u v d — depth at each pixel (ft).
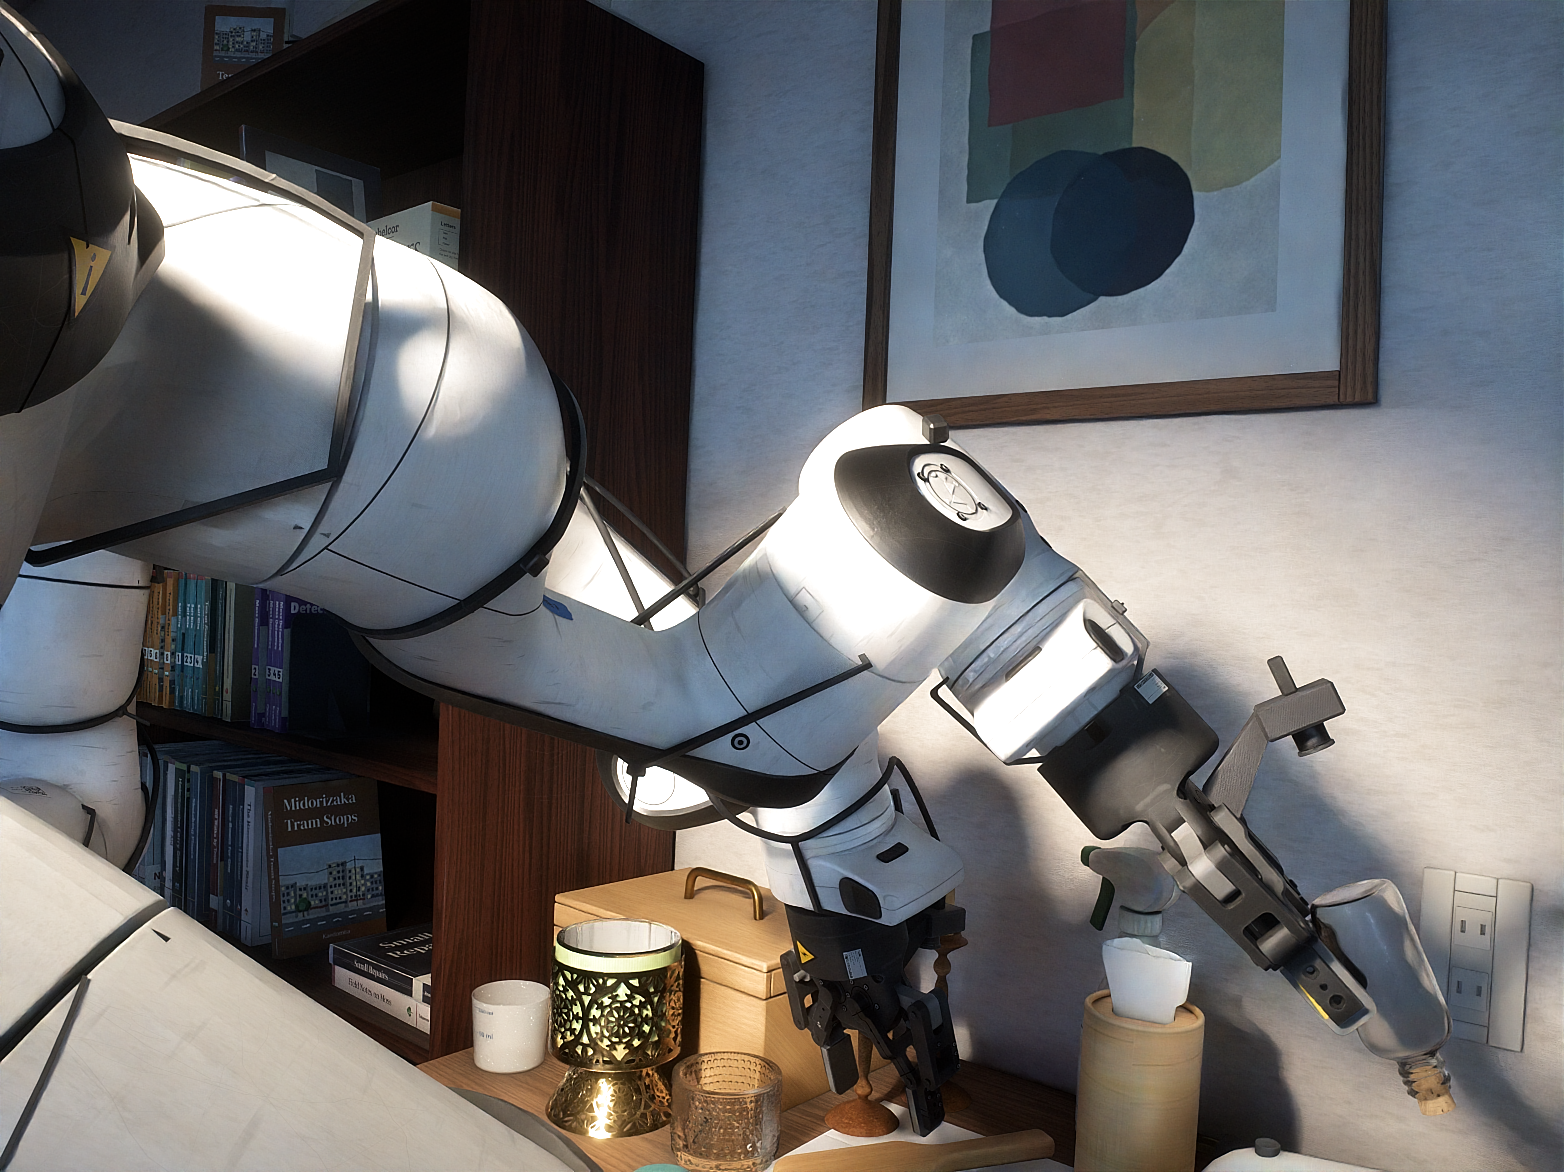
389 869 5.382
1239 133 3.051
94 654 2.507
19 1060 0.437
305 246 1.000
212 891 4.702
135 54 7.490
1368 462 2.902
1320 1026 2.942
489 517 1.125
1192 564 3.174
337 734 4.329
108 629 2.529
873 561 1.542
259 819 4.530
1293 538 3.011
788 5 4.087
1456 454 2.779
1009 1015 3.485
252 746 4.328
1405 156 2.857
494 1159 0.559
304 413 0.974
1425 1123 2.786
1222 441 3.129
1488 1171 2.698
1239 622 3.093
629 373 4.045
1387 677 2.866
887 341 3.724
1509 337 2.712
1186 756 1.732
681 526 4.274
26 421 0.651
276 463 0.976
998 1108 3.192
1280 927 1.632
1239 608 3.094
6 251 0.560
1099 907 3.068
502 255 3.612
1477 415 2.752
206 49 4.942
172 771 4.940
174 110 4.809
